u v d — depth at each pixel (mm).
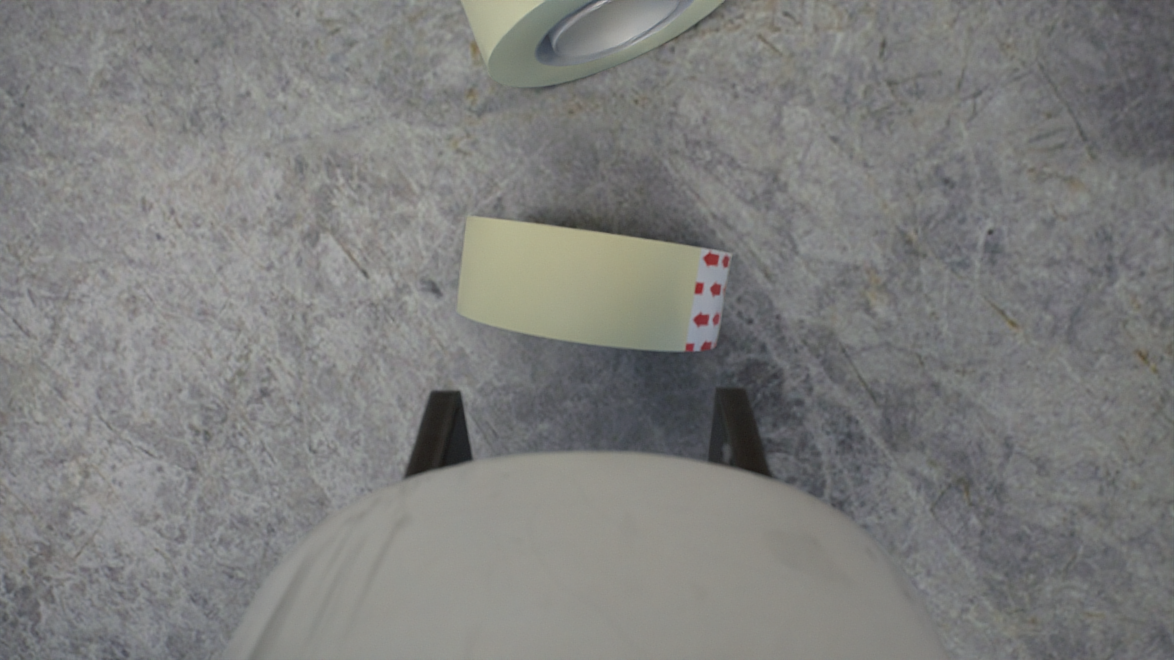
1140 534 164
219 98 166
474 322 169
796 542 57
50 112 169
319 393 174
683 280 115
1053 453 163
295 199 168
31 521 185
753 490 63
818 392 165
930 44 153
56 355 178
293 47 163
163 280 173
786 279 162
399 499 63
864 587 57
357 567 56
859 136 157
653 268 112
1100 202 155
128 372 177
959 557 168
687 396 168
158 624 187
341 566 57
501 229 115
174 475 180
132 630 187
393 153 165
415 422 173
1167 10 148
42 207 173
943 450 165
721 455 90
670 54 157
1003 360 161
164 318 174
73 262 174
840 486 168
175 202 170
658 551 53
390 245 168
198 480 180
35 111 170
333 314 171
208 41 164
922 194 157
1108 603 167
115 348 177
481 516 57
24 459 183
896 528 168
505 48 121
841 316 162
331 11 161
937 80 154
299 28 162
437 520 58
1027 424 163
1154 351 158
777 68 156
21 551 187
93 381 178
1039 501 165
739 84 157
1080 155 154
